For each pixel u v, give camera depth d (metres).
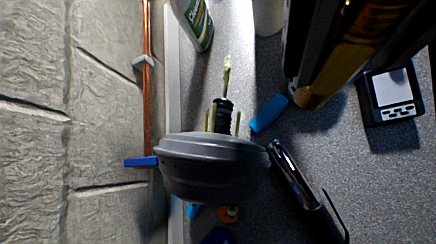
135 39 0.282
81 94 0.195
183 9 0.273
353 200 0.253
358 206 0.250
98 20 0.220
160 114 0.339
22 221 0.143
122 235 0.238
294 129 0.291
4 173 0.135
